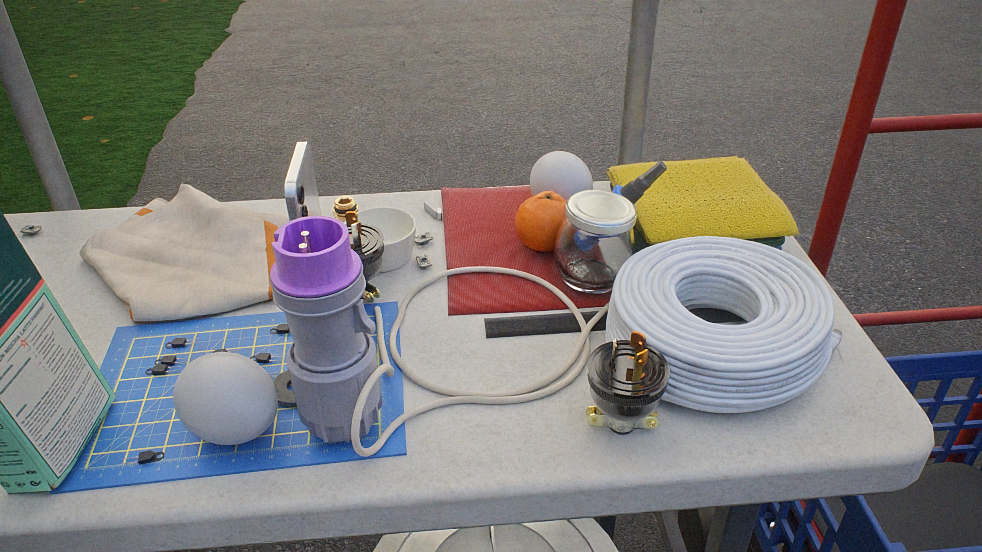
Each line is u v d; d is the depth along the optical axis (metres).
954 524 0.939
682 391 0.552
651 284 0.604
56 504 0.508
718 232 0.710
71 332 0.537
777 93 2.916
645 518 1.369
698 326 0.559
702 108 2.812
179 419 0.566
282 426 0.559
